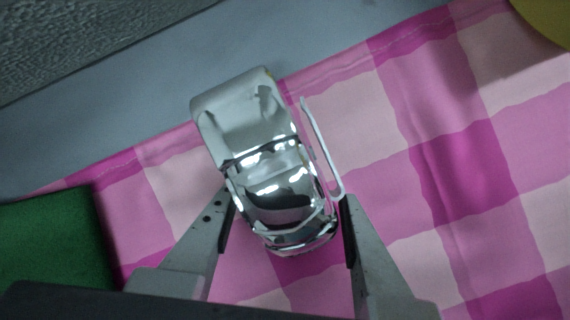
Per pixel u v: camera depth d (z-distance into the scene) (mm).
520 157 151
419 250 158
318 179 95
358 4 149
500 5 144
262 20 152
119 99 159
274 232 97
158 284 78
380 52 149
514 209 153
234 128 89
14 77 198
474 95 147
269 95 89
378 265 93
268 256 162
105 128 161
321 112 154
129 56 157
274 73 154
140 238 165
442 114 145
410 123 152
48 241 154
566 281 155
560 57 145
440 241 157
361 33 150
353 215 113
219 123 89
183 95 157
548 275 155
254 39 153
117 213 165
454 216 154
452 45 145
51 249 154
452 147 147
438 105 145
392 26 144
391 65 149
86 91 160
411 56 144
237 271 164
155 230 164
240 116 89
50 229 153
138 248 166
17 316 54
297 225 97
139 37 215
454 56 145
